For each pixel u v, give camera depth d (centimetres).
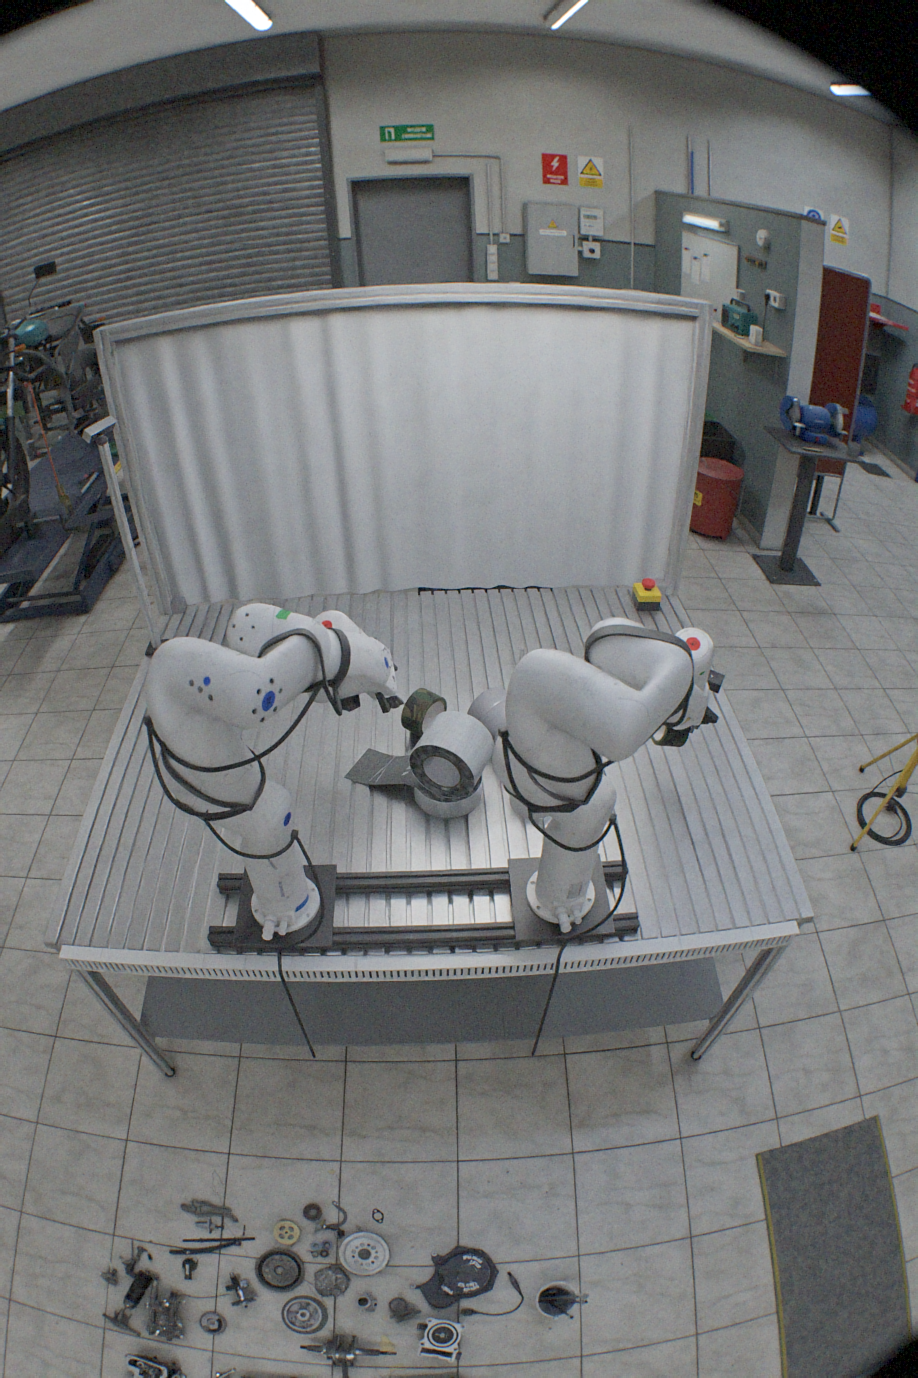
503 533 199.2
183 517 194.8
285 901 123.8
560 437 176.7
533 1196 154.8
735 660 301.6
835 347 318.0
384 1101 178.2
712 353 391.2
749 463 369.7
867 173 347.7
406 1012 174.2
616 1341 120.6
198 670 86.1
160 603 208.5
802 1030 177.4
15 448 313.0
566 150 393.7
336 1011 175.4
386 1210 155.1
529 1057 184.6
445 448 180.9
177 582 209.0
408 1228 151.0
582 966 125.6
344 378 167.3
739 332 314.8
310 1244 148.4
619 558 202.8
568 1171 158.8
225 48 312.6
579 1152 162.5
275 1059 188.6
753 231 288.2
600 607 200.6
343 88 363.4
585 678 82.0
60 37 204.4
